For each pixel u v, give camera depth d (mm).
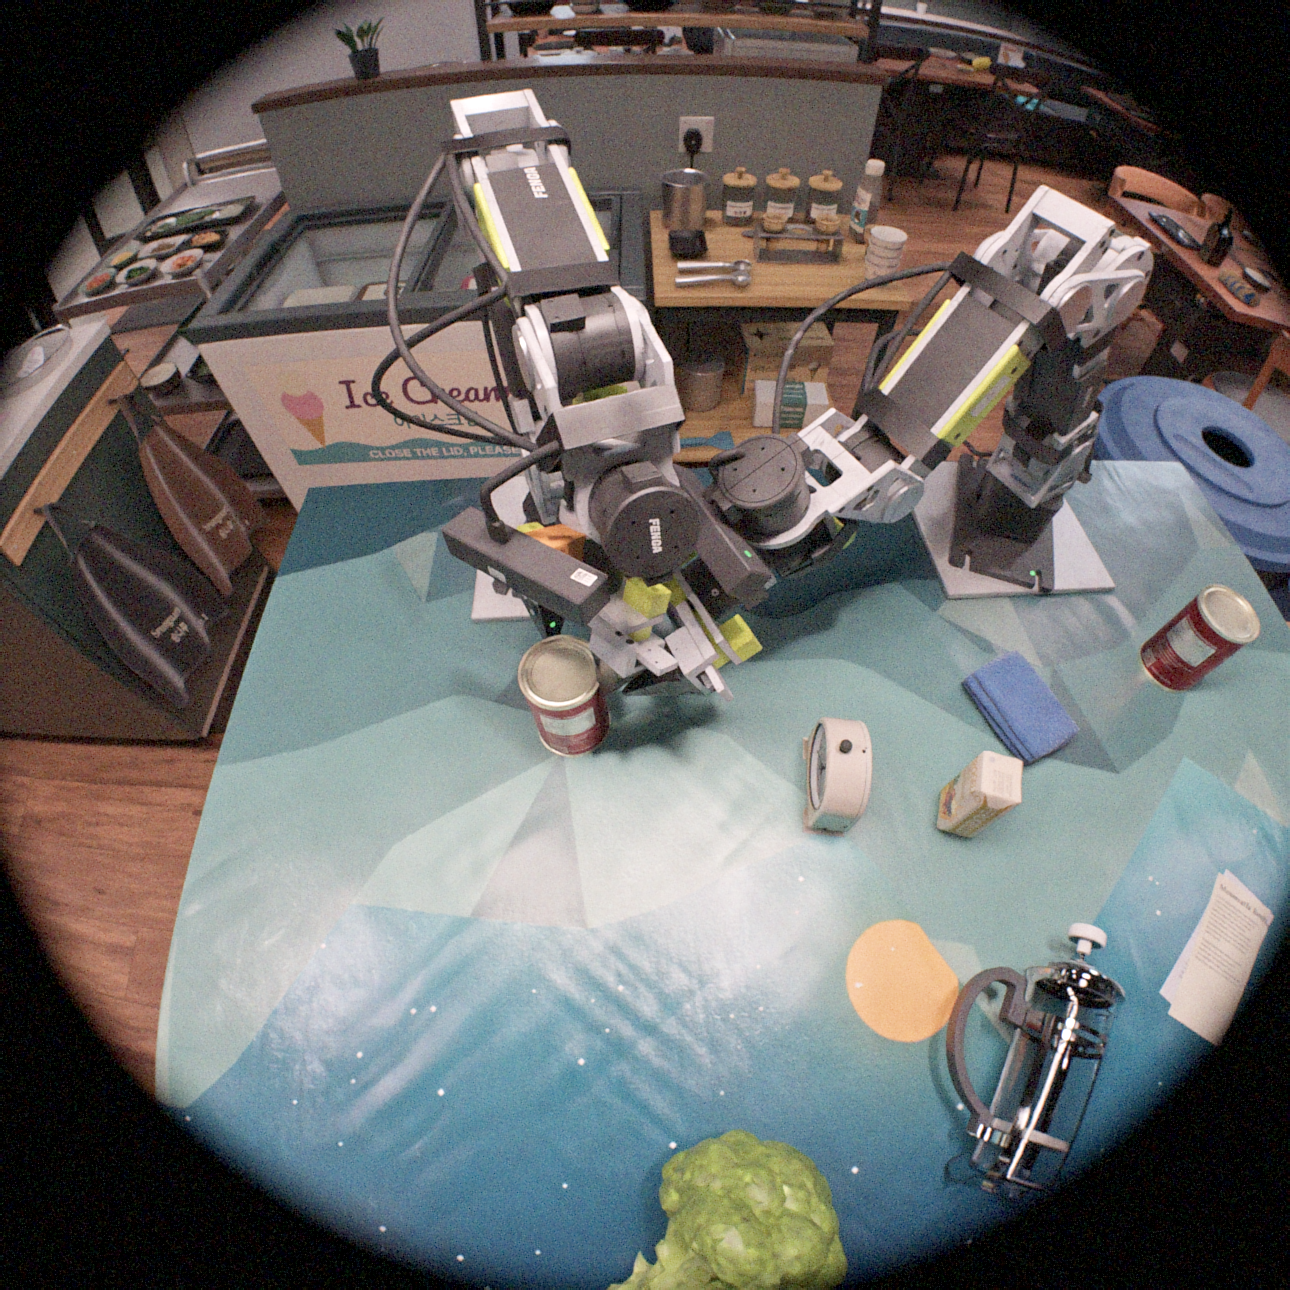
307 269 1535
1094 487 824
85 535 1084
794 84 1348
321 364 1265
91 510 1098
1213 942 484
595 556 450
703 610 498
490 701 629
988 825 510
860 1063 450
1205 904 507
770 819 563
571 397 391
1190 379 2112
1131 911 509
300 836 546
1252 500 1052
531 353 353
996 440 2263
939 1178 398
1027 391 576
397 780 580
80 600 1072
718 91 1363
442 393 393
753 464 436
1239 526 1027
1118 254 399
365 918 508
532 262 382
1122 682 646
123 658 1110
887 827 559
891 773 589
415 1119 422
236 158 1932
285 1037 450
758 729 614
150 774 1483
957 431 457
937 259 3134
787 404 1717
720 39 1430
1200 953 480
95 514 1109
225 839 541
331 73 1736
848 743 495
